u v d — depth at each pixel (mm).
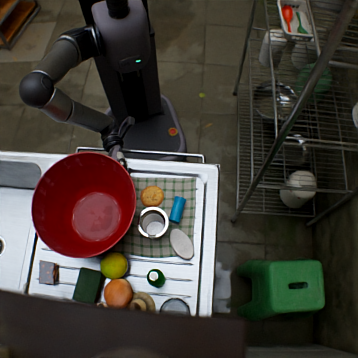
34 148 1961
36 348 248
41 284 881
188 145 1947
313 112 1836
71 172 907
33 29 2360
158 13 2376
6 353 239
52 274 870
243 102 2056
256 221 1770
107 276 837
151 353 244
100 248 870
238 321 256
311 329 1546
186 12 2376
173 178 992
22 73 2192
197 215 952
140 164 1007
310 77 635
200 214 953
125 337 253
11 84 2158
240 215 1785
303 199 1517
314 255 1667
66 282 882
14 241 1174
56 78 803
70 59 872
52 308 261
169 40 2265
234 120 2007
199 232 933
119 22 921
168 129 1707
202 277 880
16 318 257
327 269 1478
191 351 248
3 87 2152
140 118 1714
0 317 257
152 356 235
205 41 2257
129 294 814
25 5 2391
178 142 1677
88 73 2168
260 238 1735
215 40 2260
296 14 1130
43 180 848
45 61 803
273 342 1531
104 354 243
